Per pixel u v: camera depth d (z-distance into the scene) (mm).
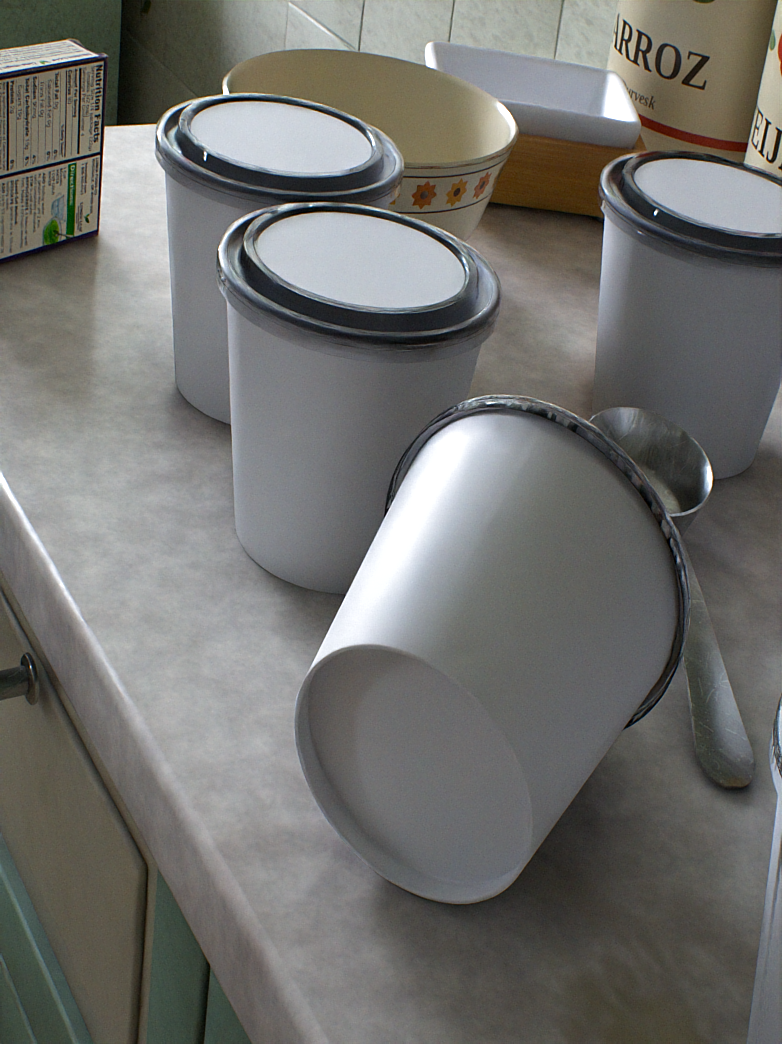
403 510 447
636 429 620
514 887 449
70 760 633
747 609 582
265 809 460
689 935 444
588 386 708
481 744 413
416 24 1431
